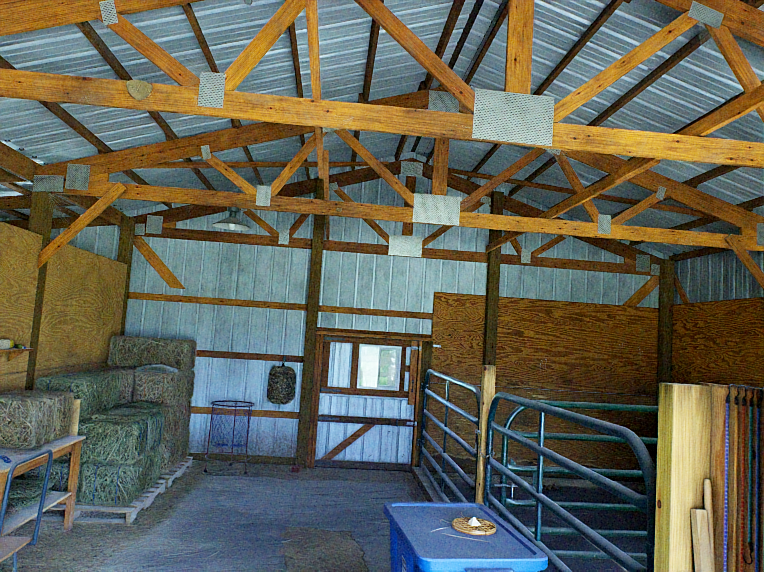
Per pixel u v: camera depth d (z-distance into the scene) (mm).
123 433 5215
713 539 2015
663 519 2093
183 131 5684
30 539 3652
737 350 6855
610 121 5527
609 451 8115
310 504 6045
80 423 5189
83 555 4354
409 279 8131
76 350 6297
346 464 7718
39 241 5347
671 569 2037
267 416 7782
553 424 8079
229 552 4617
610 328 8257
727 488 1973
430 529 2350
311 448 7708
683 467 2069
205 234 7905
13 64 3911
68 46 3855
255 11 3966
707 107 4769
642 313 8314
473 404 8008
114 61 4043
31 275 5250
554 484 7523
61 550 4417
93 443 5187
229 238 7928
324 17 4245
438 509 2637
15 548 3491
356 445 7790
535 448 3507
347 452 7769
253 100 3190
